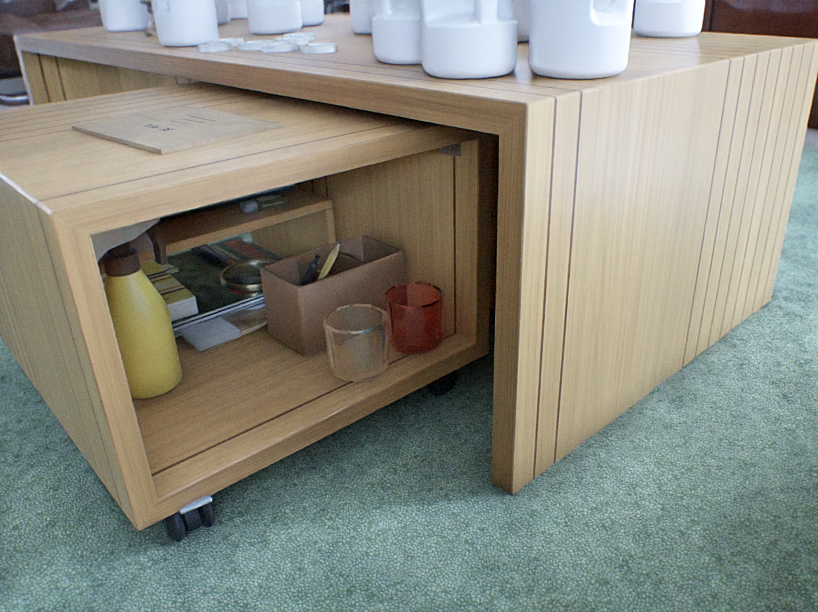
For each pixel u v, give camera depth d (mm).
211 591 572
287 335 785
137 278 666
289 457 731
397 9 717
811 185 1540
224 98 821
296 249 997
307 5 1263
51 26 2066
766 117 819
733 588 559
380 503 667
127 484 543
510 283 584
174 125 663
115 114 754
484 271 755
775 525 619
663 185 692
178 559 604
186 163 544
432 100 582
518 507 651
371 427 777
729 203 820
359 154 593
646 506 650
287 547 617
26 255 554
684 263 784
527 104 512
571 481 683
